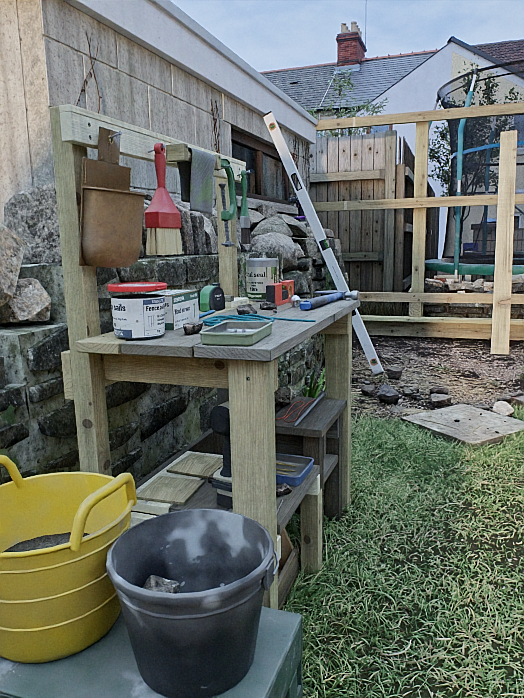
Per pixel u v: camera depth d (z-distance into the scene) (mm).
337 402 1710
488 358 4085
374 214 5623
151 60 2479
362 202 4903
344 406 1704
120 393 1564
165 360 1131
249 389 1028
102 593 870
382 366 3922
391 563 1527
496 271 4382
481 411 2714
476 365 3882
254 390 1025
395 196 5527
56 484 1041
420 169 4738
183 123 2778
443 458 2255
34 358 1250
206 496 1275
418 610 1330
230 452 1183
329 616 1288
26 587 794
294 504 1235
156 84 2527
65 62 1961
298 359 2923
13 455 1214
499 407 2737
